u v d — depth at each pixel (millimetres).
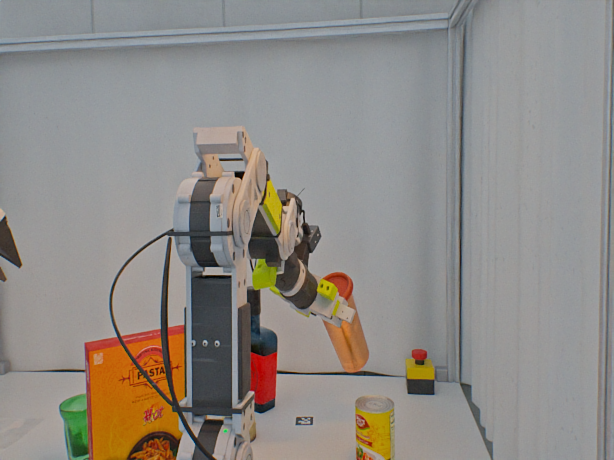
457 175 1391
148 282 1577
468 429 1179
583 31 658
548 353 780
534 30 830
